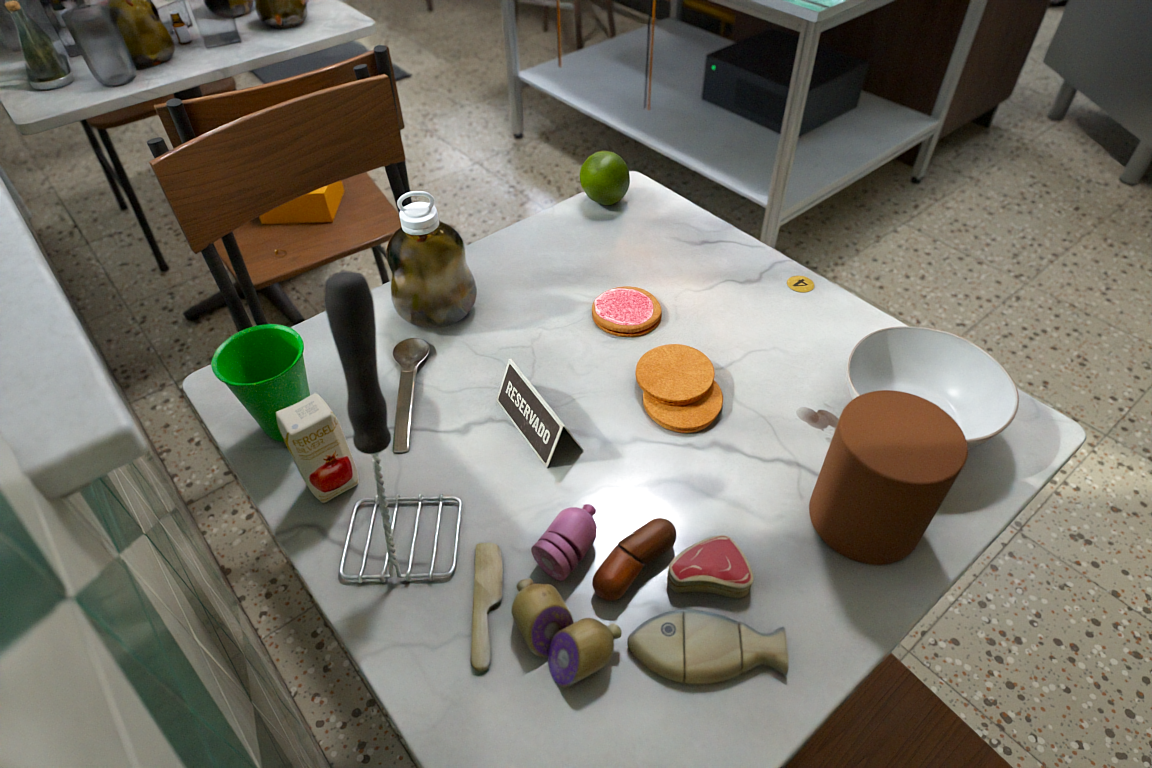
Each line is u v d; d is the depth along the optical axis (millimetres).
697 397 767
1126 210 2336
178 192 1030
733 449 744
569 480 720
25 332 521
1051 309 2010
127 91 1344
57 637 321
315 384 817
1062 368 1853
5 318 532
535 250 985
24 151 2708
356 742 1256
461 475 726
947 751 814
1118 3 2363
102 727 309
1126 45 2344
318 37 1508
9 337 517
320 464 666
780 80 2175
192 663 587
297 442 637
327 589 642
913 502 579
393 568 656
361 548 670
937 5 2224
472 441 756
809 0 1600
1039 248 2204
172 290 2125
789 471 724
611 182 1007
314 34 1519
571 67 2605
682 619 603
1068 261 2157
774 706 568
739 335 862
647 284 931
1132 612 1399
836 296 909
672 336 863
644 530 645
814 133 2246
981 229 2276
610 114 2353
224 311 2056
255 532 1551
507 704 572
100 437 453
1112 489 1596
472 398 798
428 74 3120
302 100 1114
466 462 737
